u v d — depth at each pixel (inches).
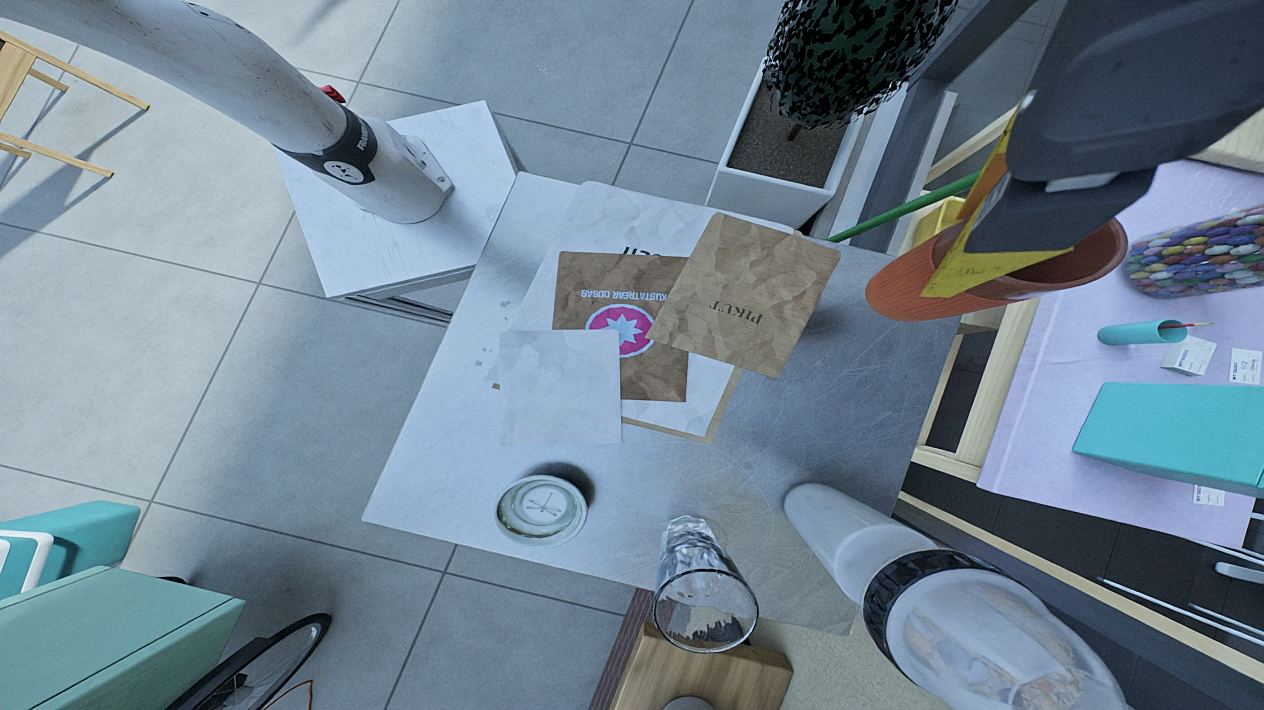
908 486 48.48
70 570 42.80
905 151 31.29
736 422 10.94
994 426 21.39
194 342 49.43
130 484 48.12
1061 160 2.55
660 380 10.85
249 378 49.12
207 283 49.98
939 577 5.48
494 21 52.76
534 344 10.88
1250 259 15.63
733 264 11.13
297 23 52.62
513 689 46.56
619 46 52.57
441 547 47.72
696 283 11.04
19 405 48.76
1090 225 2.87
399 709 46.34
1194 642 17.74
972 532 29.66
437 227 18.52
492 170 18.73
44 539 39.15
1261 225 15.94
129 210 50.64
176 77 9.57
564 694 46.54
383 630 46.99
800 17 19.27
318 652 46.78
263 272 50.12
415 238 18.47
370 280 18.32
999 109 52.13
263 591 47.26
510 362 10.84
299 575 47.41
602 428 10.83
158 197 50.78
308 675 46.58
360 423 48.77
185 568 47.42
